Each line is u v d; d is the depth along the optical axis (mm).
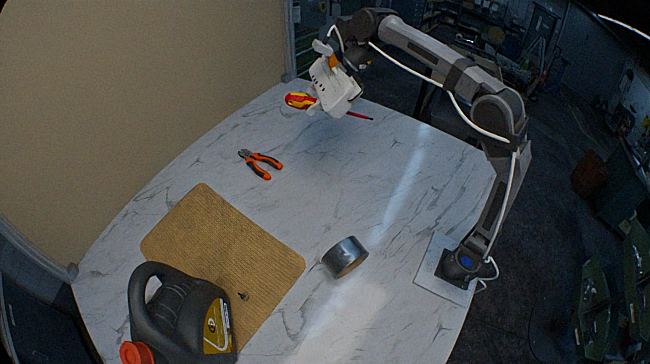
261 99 950
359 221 587
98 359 590
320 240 551
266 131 808
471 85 257
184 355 205
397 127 838
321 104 438
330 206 614
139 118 528
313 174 683
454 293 447
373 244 546
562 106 3137
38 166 232
